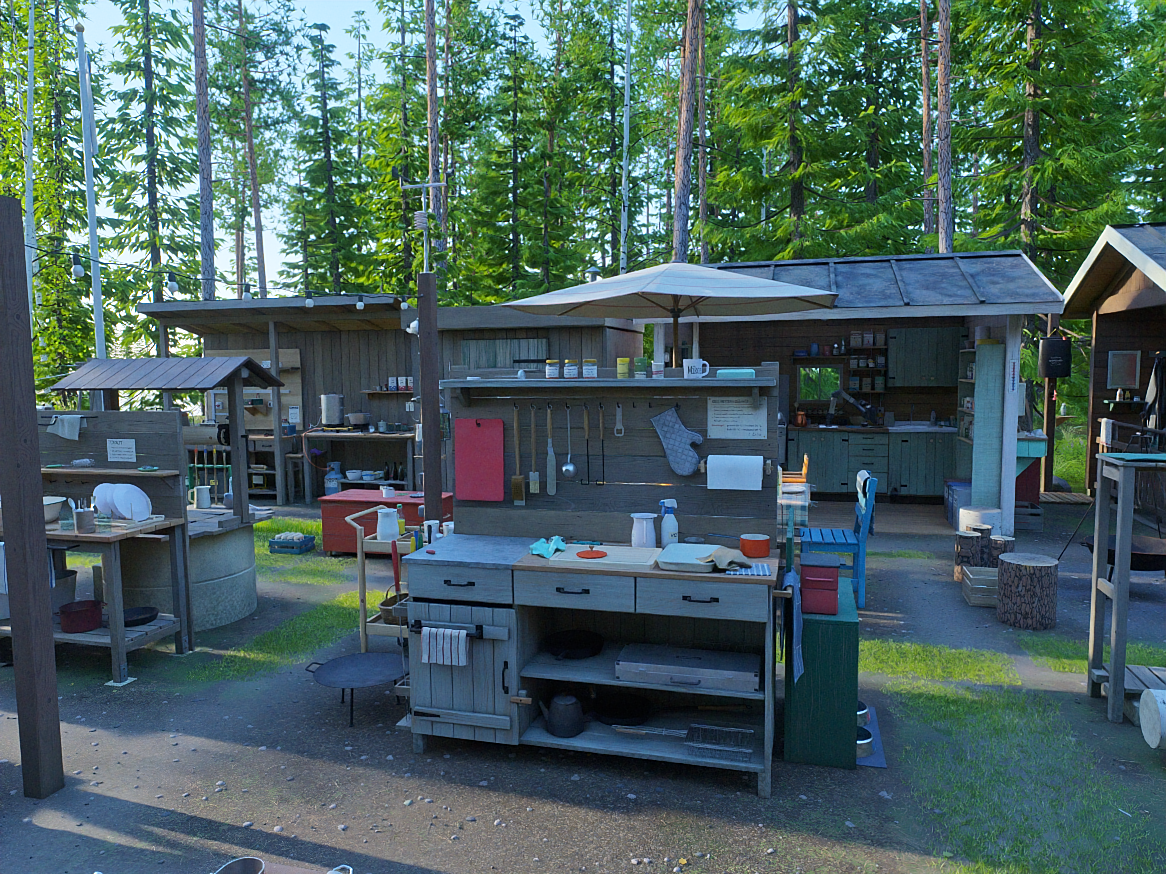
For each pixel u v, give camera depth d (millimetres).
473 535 3782
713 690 3093
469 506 3791
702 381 3319
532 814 2974
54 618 4565
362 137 40237
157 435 4620
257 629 5114
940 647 4638
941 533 7696
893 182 25994
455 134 26470
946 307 7133
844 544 5398
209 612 5127
